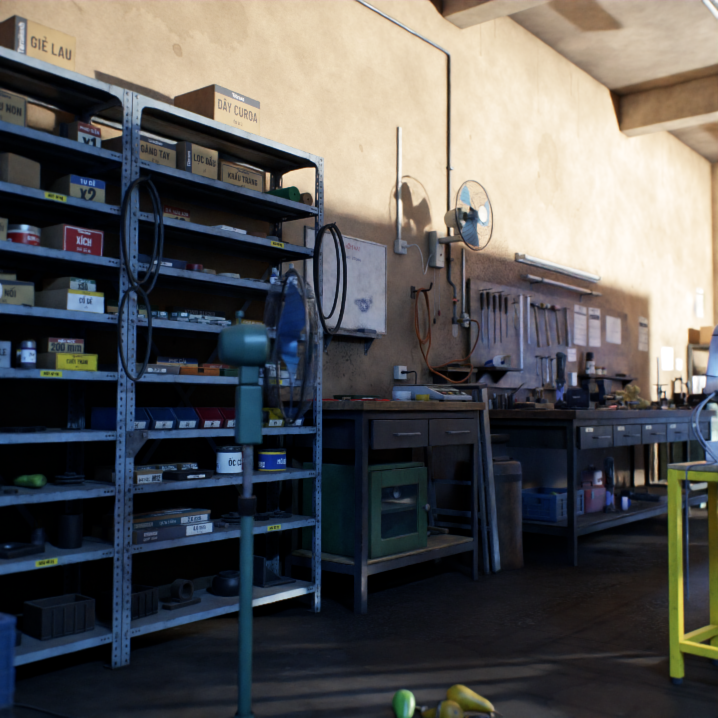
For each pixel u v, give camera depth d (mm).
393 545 3805
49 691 2603
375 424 3658
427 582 4236
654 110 6997
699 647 2660
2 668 1581
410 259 4769
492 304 5393
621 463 7020
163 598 3329
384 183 4600
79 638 2757
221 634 3257
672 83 6885
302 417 3606
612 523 5113
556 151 6240
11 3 2955
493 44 5562
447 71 5120
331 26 4291
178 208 3365
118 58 3292
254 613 3587
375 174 4540
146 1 3403
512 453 5608
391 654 3010
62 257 2717
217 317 3528
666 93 6940
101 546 2866
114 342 3242
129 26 3336
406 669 2841
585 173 6625
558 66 6305
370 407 3615
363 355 4418
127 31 3328
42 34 2732
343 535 3779
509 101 5708
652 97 7012
